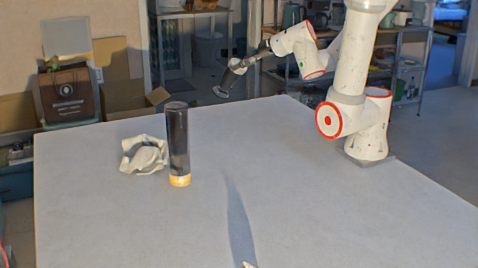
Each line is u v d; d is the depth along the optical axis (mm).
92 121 2566
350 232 998
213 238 981
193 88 4745
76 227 1010
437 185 1195
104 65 2920
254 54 1415
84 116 2569
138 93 2900
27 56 2738
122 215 1062
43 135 1524
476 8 4599
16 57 2707
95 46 2861
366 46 1081
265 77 3640
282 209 1092
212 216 1064
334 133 1201
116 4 2863
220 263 901
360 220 1043
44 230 993
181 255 924
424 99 4499
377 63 3866
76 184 1201
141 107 2952
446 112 4131
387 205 1103
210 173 1268
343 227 1017
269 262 903
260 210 1089
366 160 1308
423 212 1068
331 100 1186
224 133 1542
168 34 4887
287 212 1080
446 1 7349
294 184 1209
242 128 1586
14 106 2805
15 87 2782
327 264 894
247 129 1577
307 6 3197
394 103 3884
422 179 1229
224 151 1406
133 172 1271
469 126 3790
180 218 1054
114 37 2901
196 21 5682
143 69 3132
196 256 921
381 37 4009
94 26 2859
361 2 1012
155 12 4062
